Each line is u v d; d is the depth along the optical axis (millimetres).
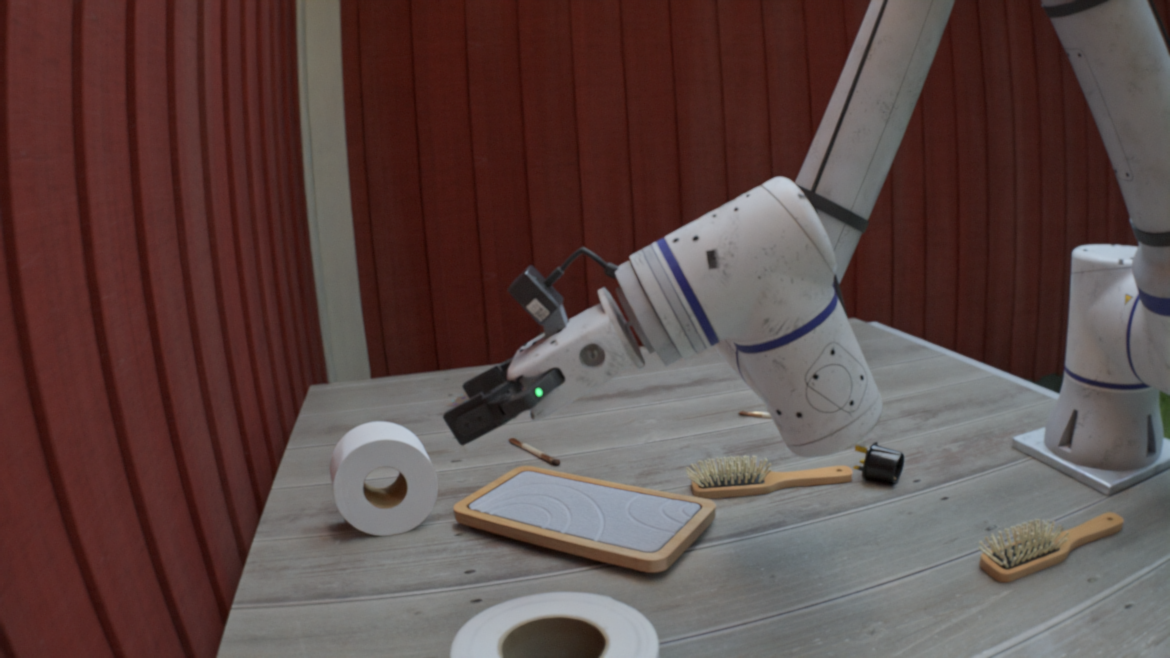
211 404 998
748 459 1036
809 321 625
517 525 895
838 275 772
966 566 752
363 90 2217
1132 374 836
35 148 519
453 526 951
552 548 867
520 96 2350
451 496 1040
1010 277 2941
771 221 612
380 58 2223
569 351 628
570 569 838
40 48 514
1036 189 2901
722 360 1615
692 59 2456
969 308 2910
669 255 630
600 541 849
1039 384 3100
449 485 1077
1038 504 857
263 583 800
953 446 1072
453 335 2441
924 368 1452
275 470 1360
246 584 795
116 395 660
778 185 629
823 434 652
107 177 695
